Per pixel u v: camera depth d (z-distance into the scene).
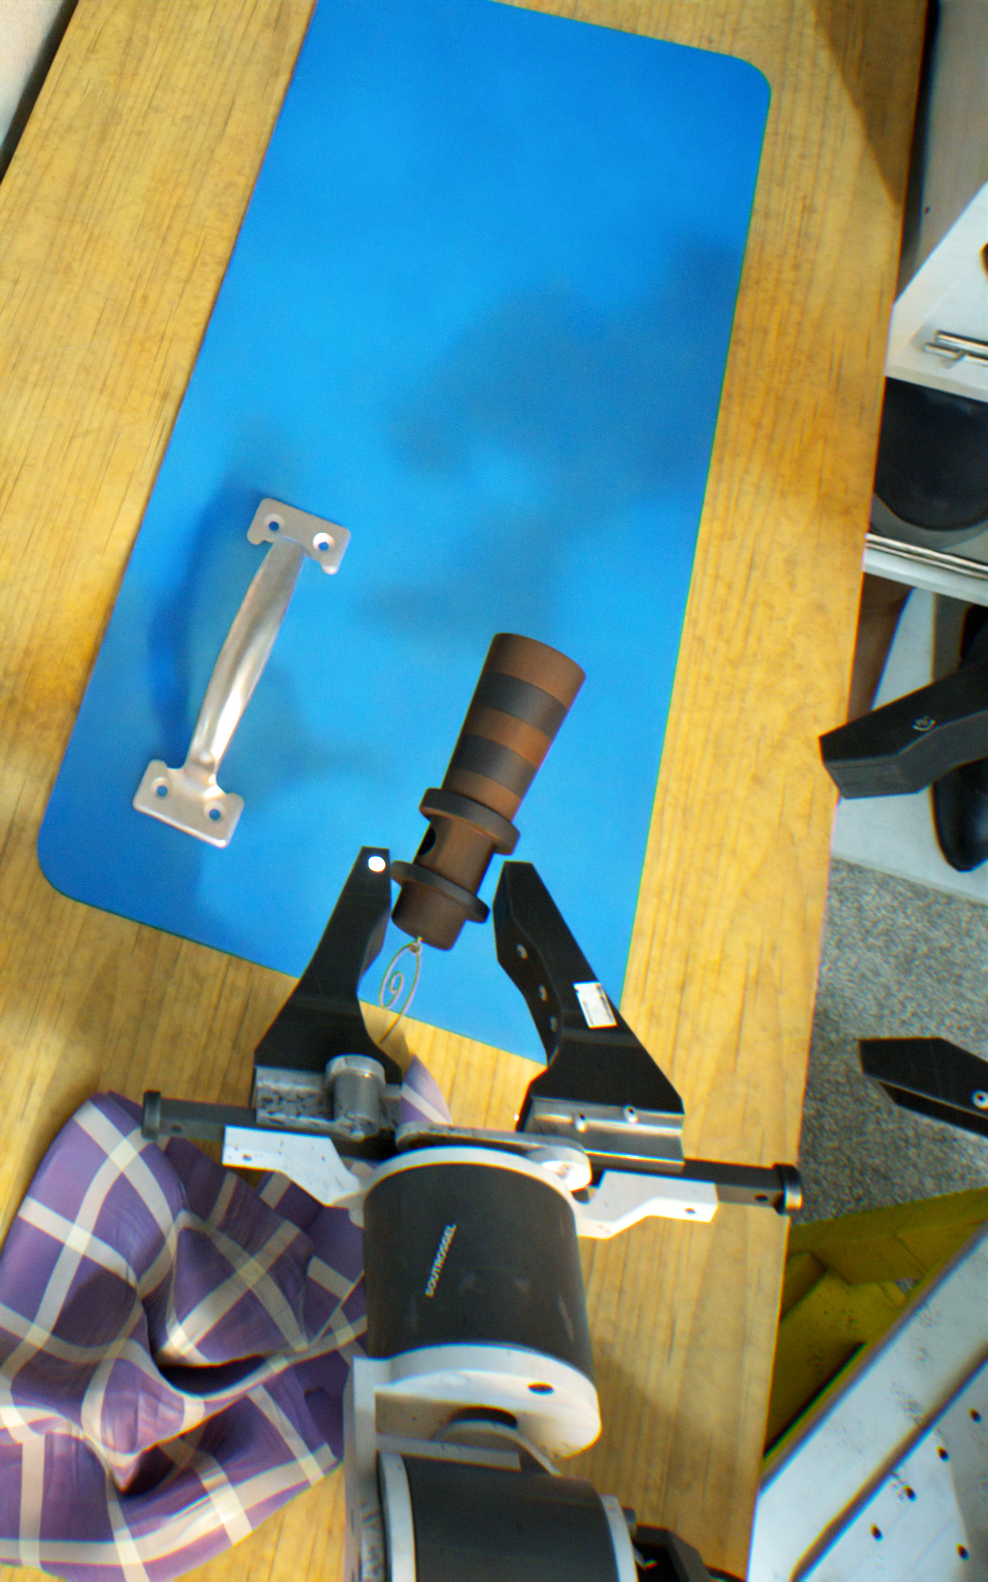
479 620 0.818
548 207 0.934
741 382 0.881
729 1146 0.706
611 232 0.924
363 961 0.528
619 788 0.776
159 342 0.906
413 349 0.893
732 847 0.765
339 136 0.963
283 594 0.790
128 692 0.808
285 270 0.920
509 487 0.852
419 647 0.813
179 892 0.761
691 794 0.778
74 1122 0.708
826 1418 1.032
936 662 1.661
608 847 0.764
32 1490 0.652
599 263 0.915
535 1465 0.438
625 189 0.938
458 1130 0.475
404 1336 0.440
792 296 0.905
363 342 0.897
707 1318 0.676
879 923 1.619
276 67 0.994
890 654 1.666
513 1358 0.427
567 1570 0.393
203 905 0.758
